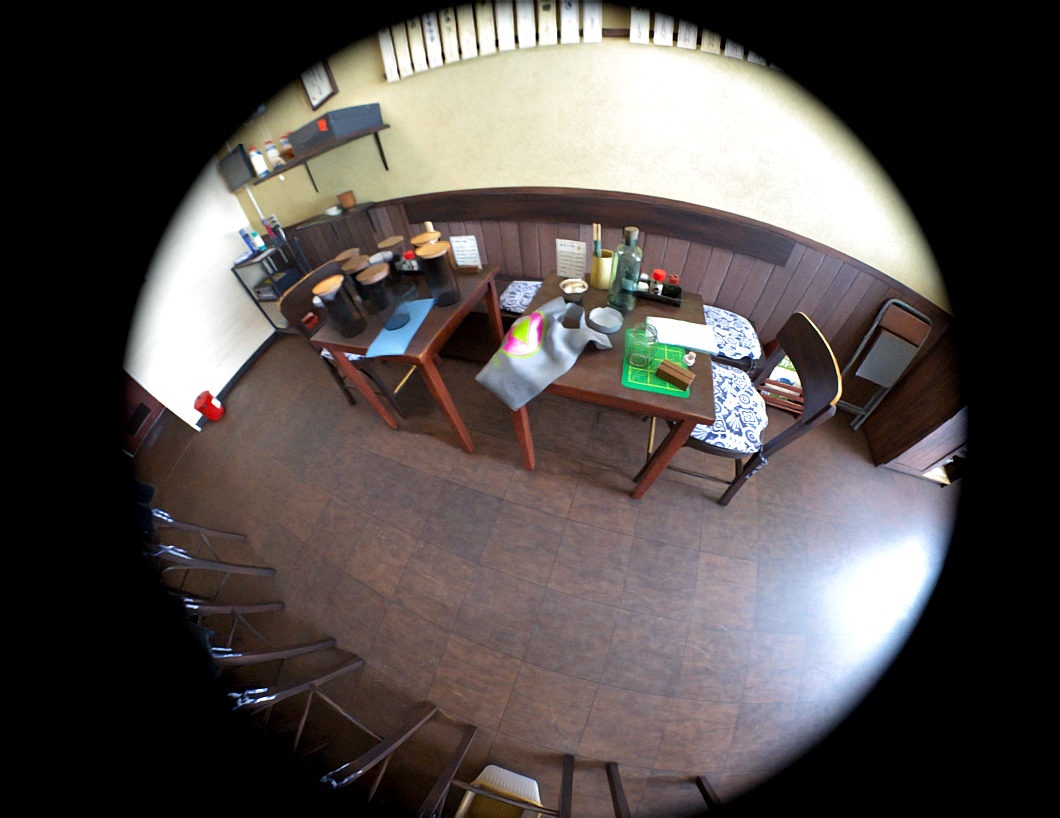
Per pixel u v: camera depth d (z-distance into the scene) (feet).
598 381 2.279
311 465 4.517
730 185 2.698
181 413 4.605
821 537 3.311
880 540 3.038
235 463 4.576
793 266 3.145
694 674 2.587
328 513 3.989
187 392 4.706
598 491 4.101
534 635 3.041
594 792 1.827
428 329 2.812
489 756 2.150
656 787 1.778
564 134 2.844
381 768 1.504
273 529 3.782
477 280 3.350
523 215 3.971
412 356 2.594
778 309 3.784
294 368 6.212
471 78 2.343
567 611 3.195
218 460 4.631
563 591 3.341
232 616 2.811
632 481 4.157
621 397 2.180
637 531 3.729
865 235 2.224
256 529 3.758
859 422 4.127
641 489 3.618
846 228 2.323
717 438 2.740
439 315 2.948
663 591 3.241
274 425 5.129
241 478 4.360
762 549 3.377
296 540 3.699
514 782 1.818
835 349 3.776
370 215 4.551
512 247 4.580
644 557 3.519
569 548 3.658
